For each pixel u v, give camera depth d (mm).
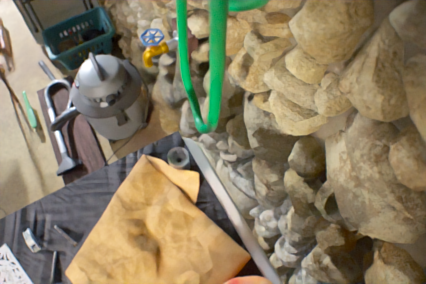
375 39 326
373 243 542
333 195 549
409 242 450
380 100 344
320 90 467
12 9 2033
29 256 428
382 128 399
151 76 1484
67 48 1721
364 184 421
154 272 416
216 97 431
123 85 1226
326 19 361
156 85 1364
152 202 466
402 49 333
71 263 413
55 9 1721
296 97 525
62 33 1705
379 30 321
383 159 387
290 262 830
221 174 1029
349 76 369
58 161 1438
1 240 436
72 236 444
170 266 426
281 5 462
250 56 611
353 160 429
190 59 855
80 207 465
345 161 494
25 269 419
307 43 406
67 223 453
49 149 1508
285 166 741
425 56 306
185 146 514
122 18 1464
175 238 443
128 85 1257
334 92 455
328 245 590
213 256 429
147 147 513
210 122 516
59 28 1672
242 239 447
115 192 477
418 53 316
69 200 469
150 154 507
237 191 994
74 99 1249
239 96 796
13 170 1453
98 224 438
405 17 266
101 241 424
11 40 1878
